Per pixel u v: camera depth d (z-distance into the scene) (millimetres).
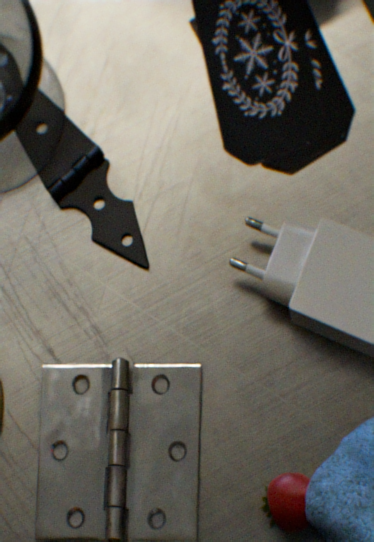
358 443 714
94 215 784
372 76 783
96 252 781
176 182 784
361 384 750
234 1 800
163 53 800
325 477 692
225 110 788
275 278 747
